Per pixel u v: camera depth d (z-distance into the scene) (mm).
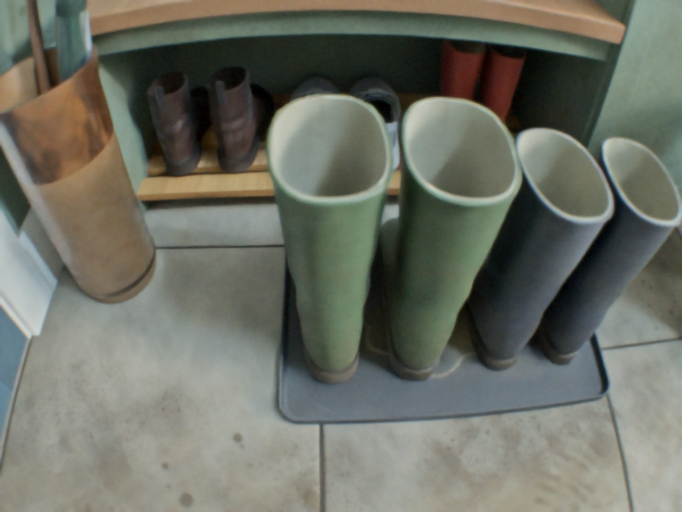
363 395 693
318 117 520
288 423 668
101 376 701
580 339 656
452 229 448
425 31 624
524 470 615
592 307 603
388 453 640
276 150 490
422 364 670
